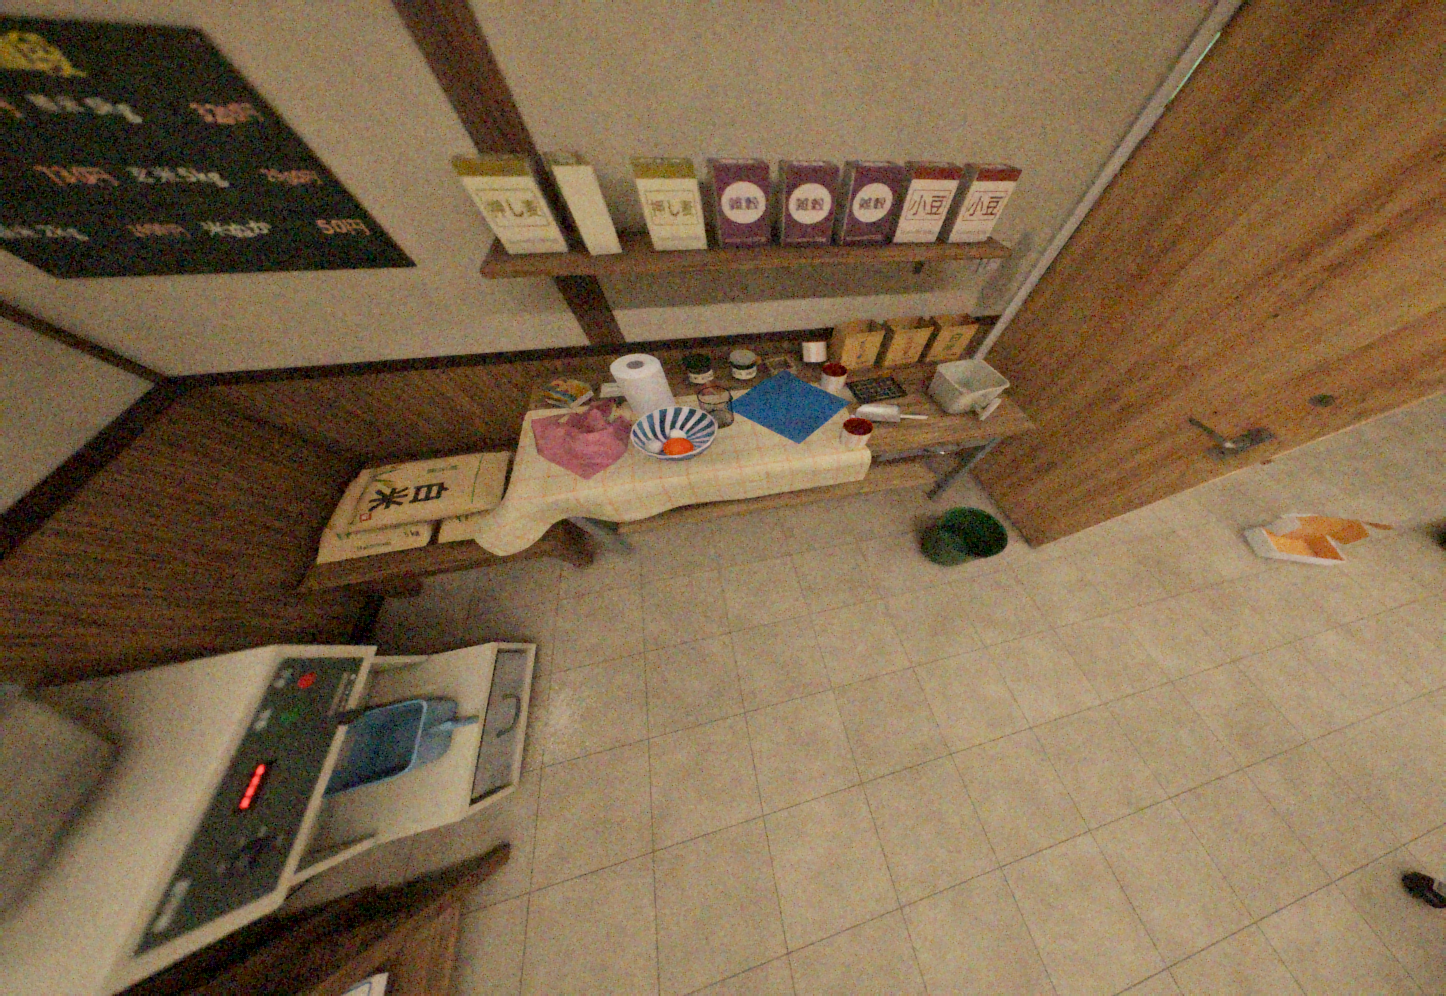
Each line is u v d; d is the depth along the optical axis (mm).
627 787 1147
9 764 461
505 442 1553
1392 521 2011
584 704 1275
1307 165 767
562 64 666
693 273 1070
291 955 831
